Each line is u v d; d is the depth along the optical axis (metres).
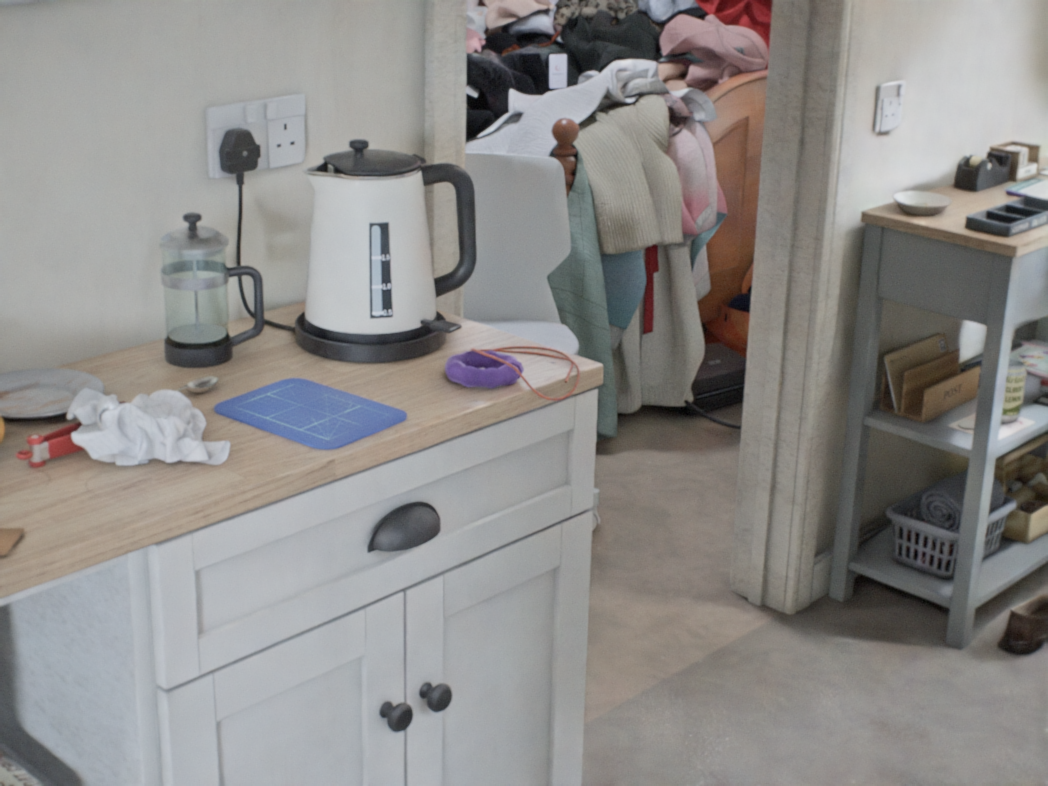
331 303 1.916
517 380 1.876
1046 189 3.251
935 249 2.990
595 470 3.920
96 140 1.871
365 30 2.115
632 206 3.882
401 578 1.782
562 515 1.958
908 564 3.271
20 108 1.791
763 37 4.612
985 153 3.391
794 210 3.019
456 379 1.850
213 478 1.601
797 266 3.052
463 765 1.958
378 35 2.133
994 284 2.915
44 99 1.810
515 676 1.986
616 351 4.115
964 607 3.122
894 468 3.459
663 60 4.496
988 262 2.922
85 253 1.900
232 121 1.990
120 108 1.883
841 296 3.126
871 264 3.083
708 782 2.719
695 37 4.325
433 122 2.220
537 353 1.958
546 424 1.892
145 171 1.930
